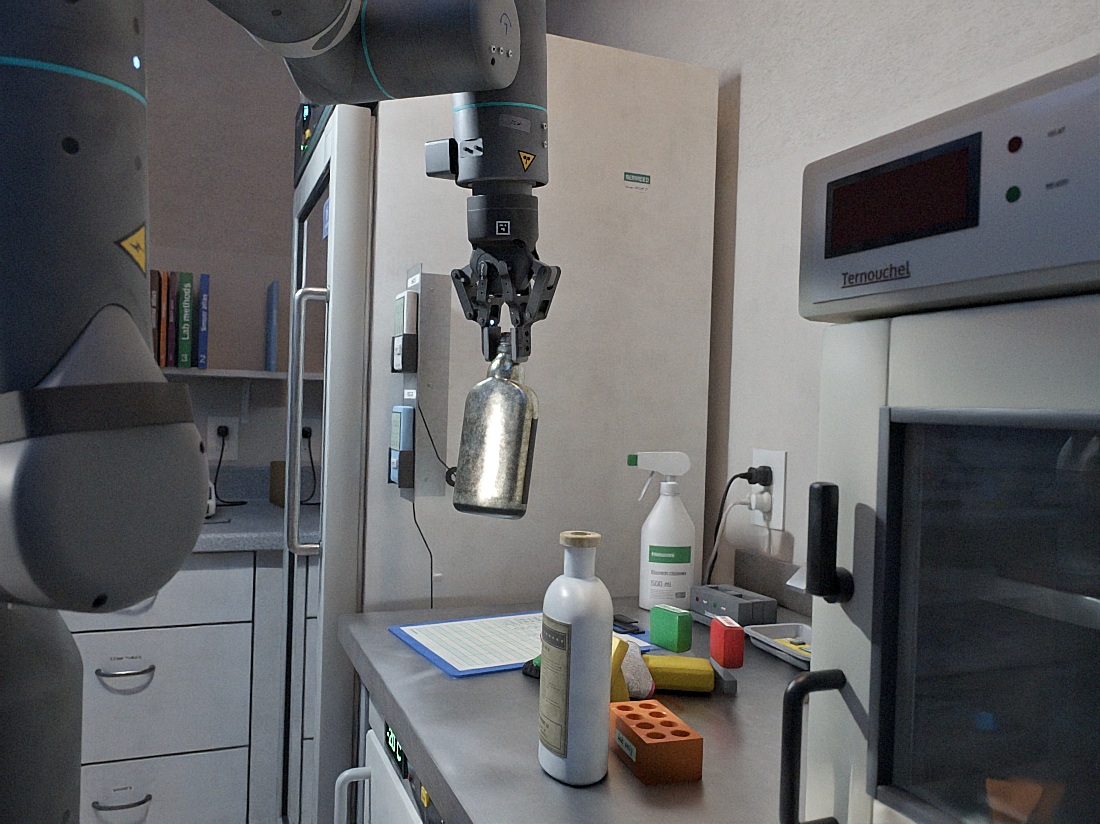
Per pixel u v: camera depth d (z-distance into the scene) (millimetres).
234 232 2488
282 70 2529
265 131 2515
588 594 695
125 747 1856
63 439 394
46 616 498
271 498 2457
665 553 1284
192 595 1901
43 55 398
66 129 405
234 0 650
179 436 457
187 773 1905
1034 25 977
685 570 1290
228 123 2476
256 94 2503
